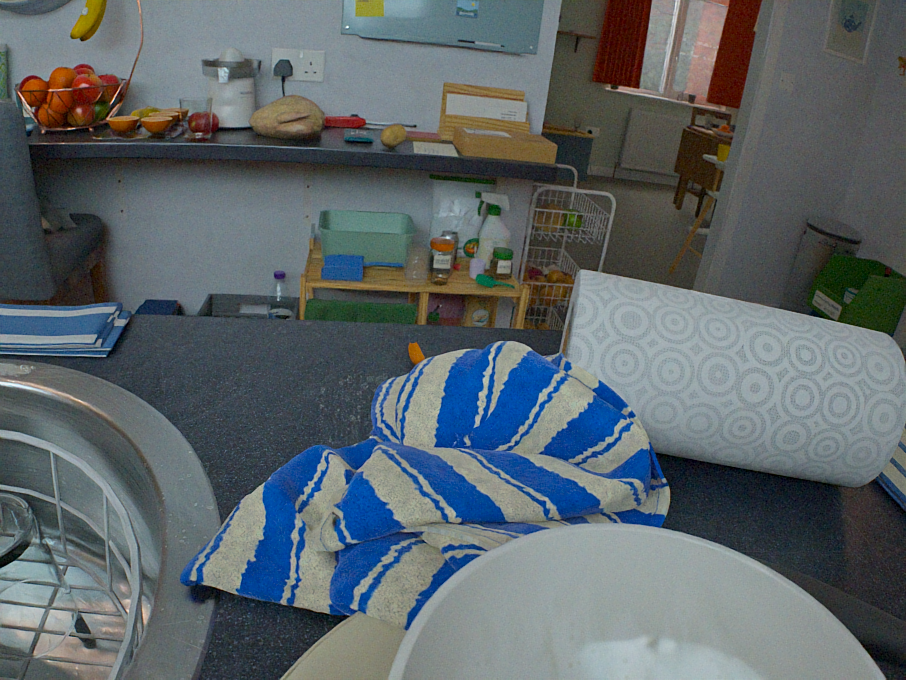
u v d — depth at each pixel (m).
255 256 1.780
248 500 0.316
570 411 0.347
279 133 1.368
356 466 0.367
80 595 0.430
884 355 0.353
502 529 0.287
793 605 0.190
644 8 5.294
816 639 0.180
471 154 1.407
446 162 1.376
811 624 0.183
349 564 0.266
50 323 0.468
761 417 0.354
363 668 0.226
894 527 0.367
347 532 0.276
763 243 2.929
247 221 1.725
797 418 0.350
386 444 0.319
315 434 0.403
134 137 1.302
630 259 3.775
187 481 0.344
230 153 1.299
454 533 0.271
